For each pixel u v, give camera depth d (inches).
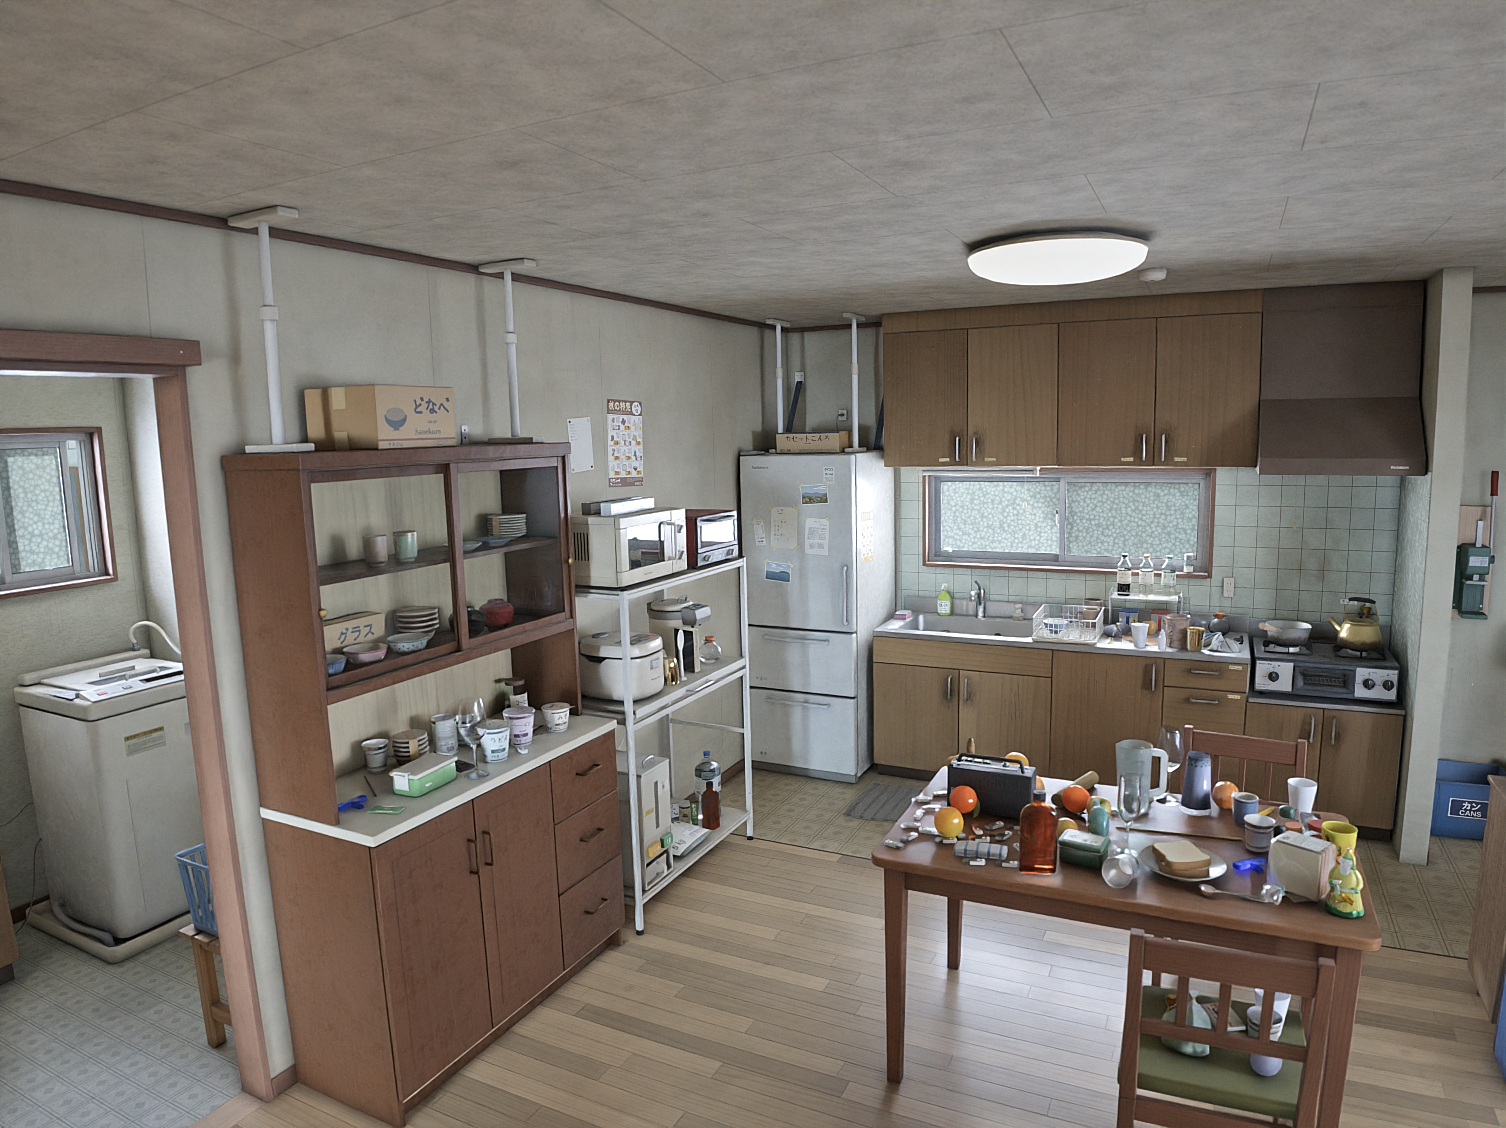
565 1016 115.79
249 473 91.58
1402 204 95.28
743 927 136.64
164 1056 107.17
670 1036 111.55
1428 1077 98.13
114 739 127.90
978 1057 106.14
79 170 72.49
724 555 154.66
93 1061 105.81
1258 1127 73.47
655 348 164.40
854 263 129.72
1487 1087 95.74
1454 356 136.24
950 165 81.25
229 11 46.98
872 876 151.52
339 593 106.43
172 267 87.52
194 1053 107.89
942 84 61.57
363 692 96.02
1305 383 156.39
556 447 121.94
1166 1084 77.25
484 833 104.65
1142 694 168.56
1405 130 70.49
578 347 144.96
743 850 162.27
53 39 48.51
